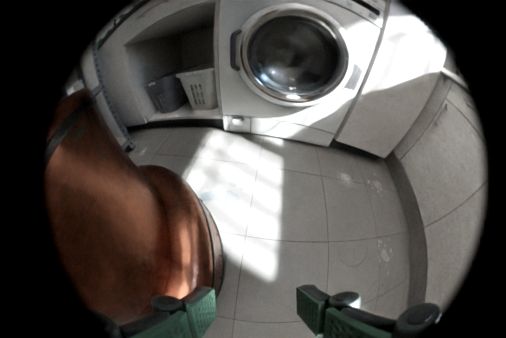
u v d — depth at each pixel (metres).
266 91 0.416
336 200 0.495
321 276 0.323
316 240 0.397
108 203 0.061
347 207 0.480
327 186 0.531
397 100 0.300
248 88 0.446
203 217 0.253
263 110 0.533
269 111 0.535
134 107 0.448
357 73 0.296
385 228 0.427
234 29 0.223
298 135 0.632
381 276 0.293
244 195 0.468
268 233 0.400
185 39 0.448
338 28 0.152
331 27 0.158
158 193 0.214
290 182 0.522
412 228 0.377
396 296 0.202
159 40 0.273
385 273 0.297
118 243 0.061
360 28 0.126
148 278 0.089
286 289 0.298
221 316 0.221
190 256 0.174
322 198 0.494
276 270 0.333
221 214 0.418
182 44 0.482
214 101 0.592
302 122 0.561
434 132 0.214
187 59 0.622
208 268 0.190
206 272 0.181
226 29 0.219
